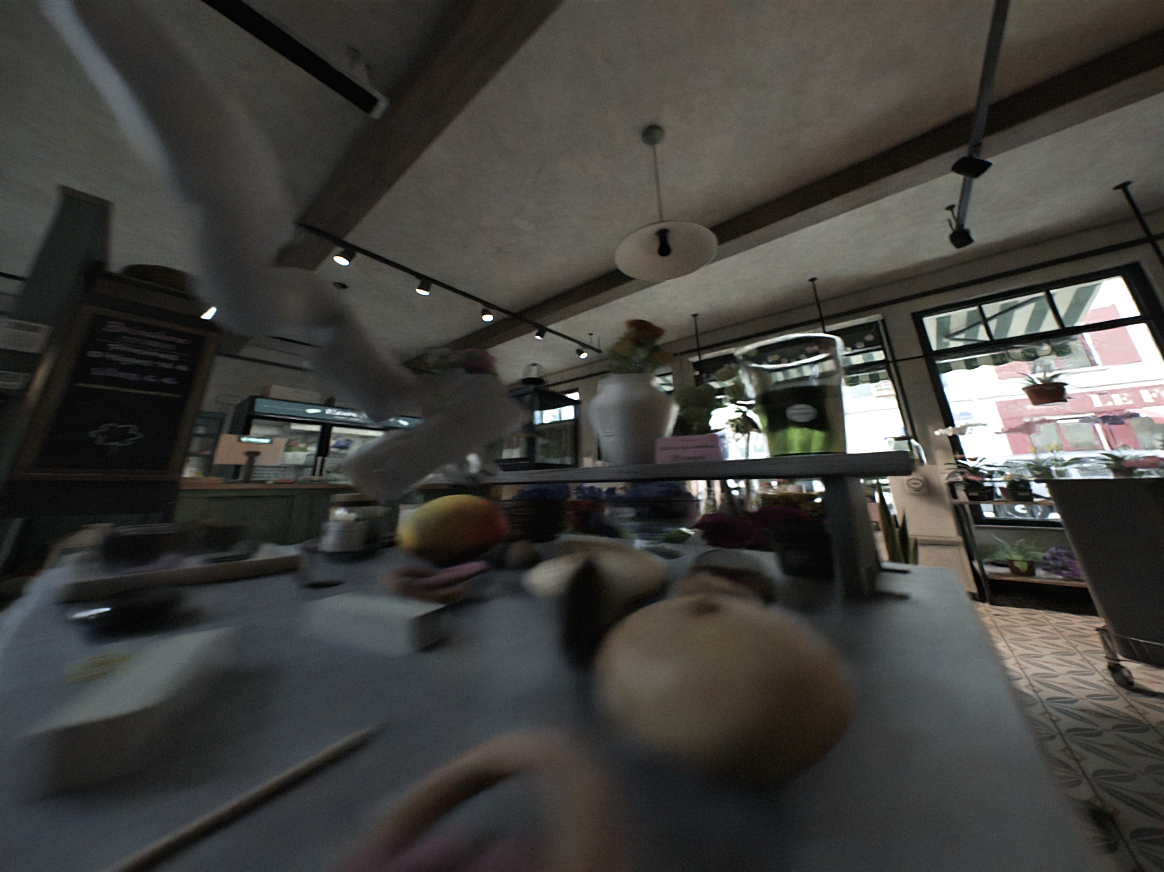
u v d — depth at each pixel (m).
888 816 0.112
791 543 0.401
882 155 1.907
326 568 0.476
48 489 1.089
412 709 0.169
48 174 1.982
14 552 1.544
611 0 1.303
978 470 2.315
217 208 0.277
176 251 2.630
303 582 0.393
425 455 0.410
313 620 0.262
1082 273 2.514
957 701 0.170
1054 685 1.255
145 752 0.142
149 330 1.295
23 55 1.443
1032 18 1.369
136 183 2.047
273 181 0.294
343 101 1.630
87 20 0.218
